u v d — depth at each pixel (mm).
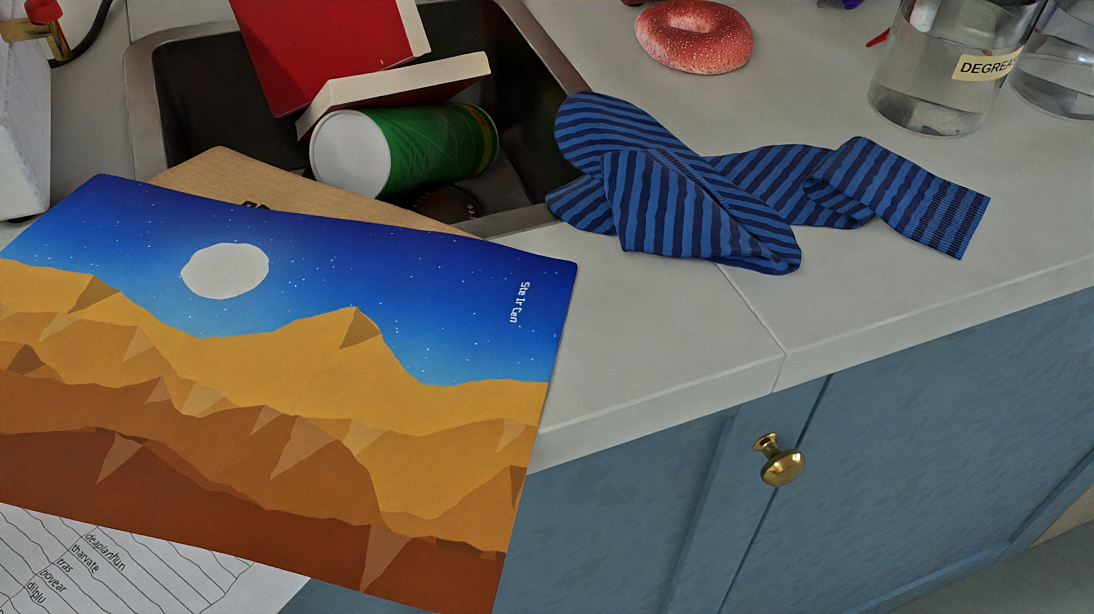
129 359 395
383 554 346
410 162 576
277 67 610
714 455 583
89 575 322
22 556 325
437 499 362
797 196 514
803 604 978
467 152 656
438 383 398
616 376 411
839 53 650
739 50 607
